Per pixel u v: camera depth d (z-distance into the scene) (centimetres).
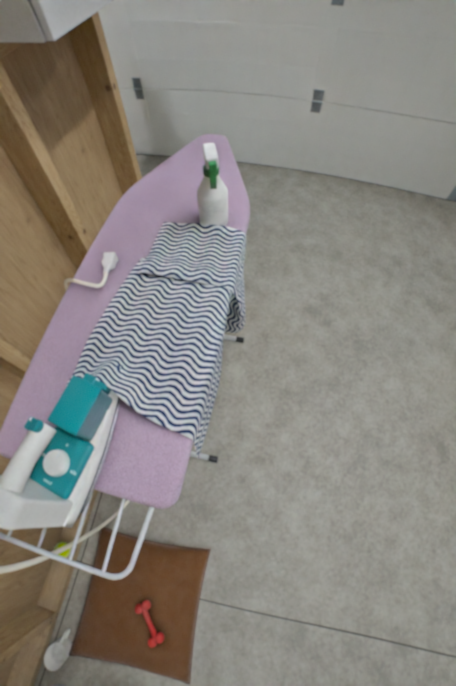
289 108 181.2
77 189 89.9
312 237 188.1
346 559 109.9
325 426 135.6
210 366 56.3
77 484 44.0
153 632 90.5
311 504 120.6
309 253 182.0
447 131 167.6
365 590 104.2
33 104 65.1
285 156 213.0
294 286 170.9
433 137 172.9
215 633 99.5
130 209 75.8
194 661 95.5
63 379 55.1
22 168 64.5
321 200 204.7
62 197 72.6
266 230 191.2
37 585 100.1
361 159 199.6
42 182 67.5
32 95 64.2
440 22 128.8
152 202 76.7
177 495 46.5
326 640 97.3
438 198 208.2
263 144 208.2
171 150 227.6
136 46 164.7
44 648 95.6
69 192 86.6
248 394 143.6
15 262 72.2
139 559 104.2
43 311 87.0
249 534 116.1
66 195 73.9
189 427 50.7
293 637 98.2
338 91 165.0
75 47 72.1
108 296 63.4
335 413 138.2
